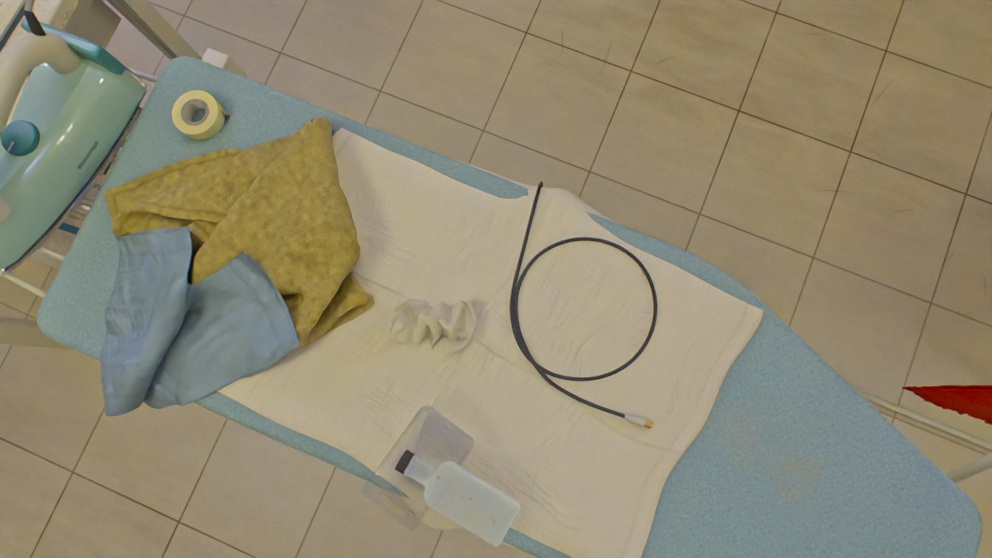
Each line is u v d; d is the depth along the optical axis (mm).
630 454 712
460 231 760
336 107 1752
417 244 759
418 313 742
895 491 698
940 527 691
